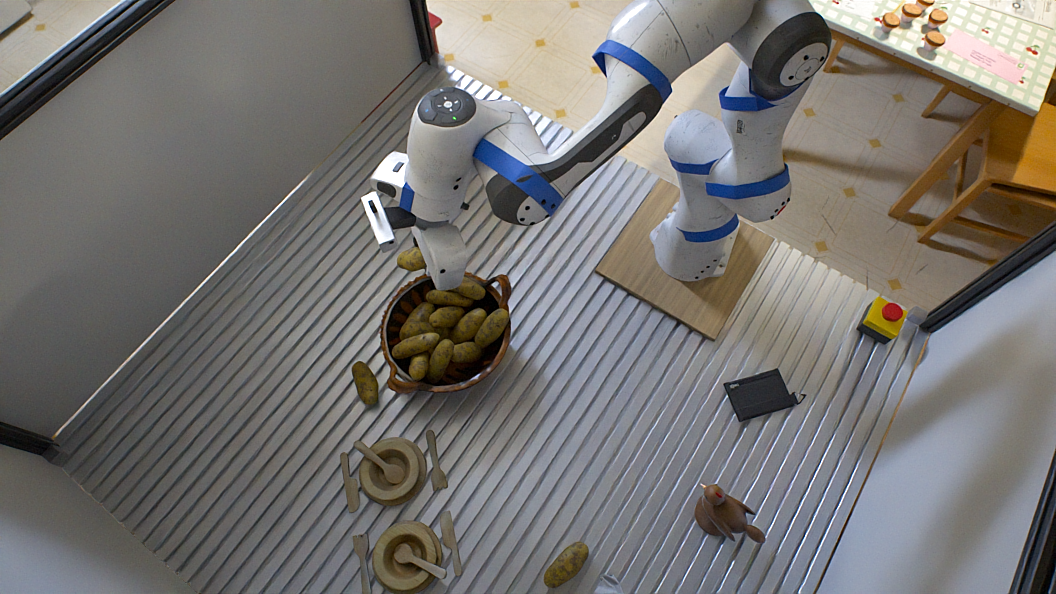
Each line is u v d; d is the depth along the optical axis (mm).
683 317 1385
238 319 1404
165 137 1159
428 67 1717
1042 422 804
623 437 1291
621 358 1374
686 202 1222
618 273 1431
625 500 1249
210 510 1244
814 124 2758
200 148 1241
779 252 1468
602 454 1275
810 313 1403
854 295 1421
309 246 1481
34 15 3080
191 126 1196
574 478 1256
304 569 1187
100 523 1149
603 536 1221
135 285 1279
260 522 1223
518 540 1207
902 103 2808
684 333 1385
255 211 1472
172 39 1069
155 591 1044
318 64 1397
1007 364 978
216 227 1391
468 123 770
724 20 768
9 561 806
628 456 1273
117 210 1152
